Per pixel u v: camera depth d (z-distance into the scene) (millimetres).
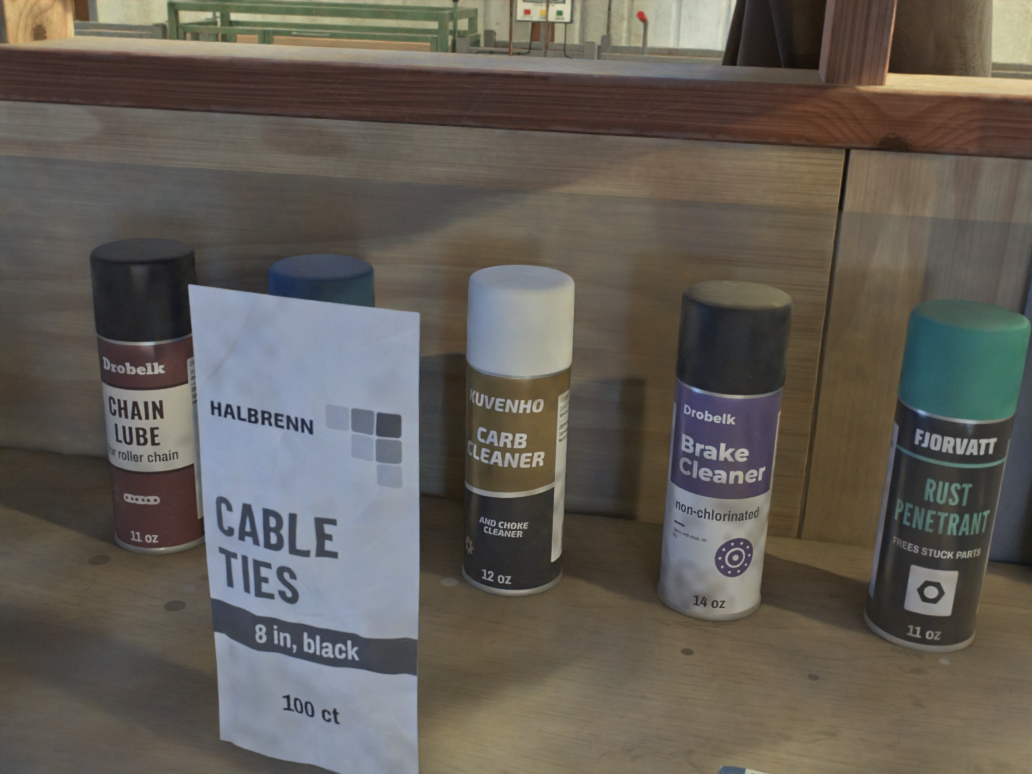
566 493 872
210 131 834
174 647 684
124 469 771
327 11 5112
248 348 522
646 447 847
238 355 526
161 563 777
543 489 730
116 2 6143
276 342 516
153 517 779
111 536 810
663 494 857
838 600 758
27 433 950
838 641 711
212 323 525
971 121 725
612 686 661
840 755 609
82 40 904
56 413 938
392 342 499
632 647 699
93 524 826
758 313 663
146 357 742
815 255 778
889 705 651
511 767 592
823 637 715
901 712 645
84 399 928
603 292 815
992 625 734
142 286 726
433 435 878
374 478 522
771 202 773
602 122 769
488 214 813
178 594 741
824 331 804
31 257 896
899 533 693
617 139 779
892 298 777
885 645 709
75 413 934
